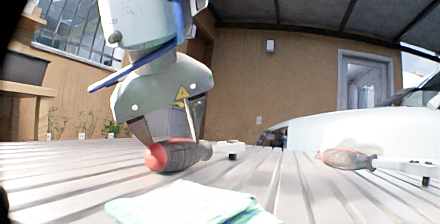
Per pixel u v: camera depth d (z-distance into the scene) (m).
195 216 0.116
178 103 2.268
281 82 3.510
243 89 3.606
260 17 3.487
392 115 0.885
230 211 0.133
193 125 0.293
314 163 0.503
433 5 1.697
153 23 0.164
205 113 3.698
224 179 0.276
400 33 2.823
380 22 2.769
